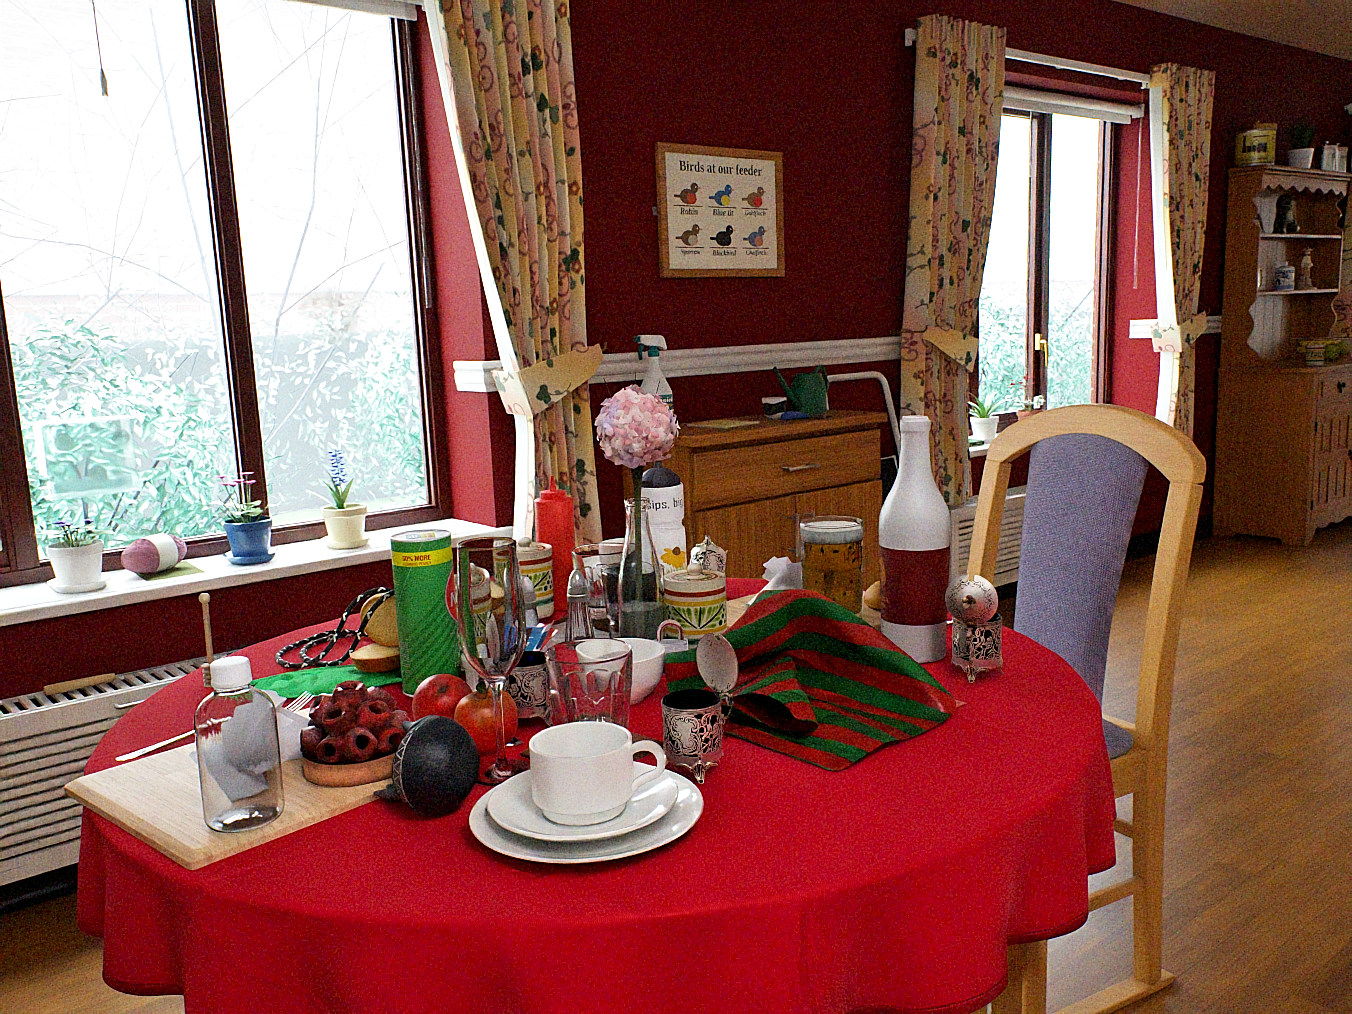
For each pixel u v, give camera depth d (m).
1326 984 1.978
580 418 3.111
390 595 1.353
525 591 1.349
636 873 0.851
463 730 0.968
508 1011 0.798
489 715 1.073
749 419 3.496
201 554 2.832
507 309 2.877
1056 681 1.247
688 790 0.960
